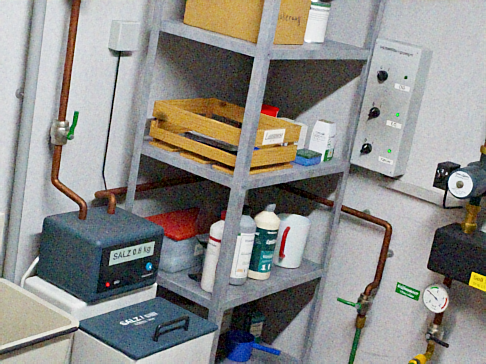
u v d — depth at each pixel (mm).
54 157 2503
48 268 2502
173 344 2408
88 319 2447
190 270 2797
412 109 2817
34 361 2229
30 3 2340
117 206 2841
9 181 2464
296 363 3121
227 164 2542
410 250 2938
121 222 2551
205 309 2936
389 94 2824
